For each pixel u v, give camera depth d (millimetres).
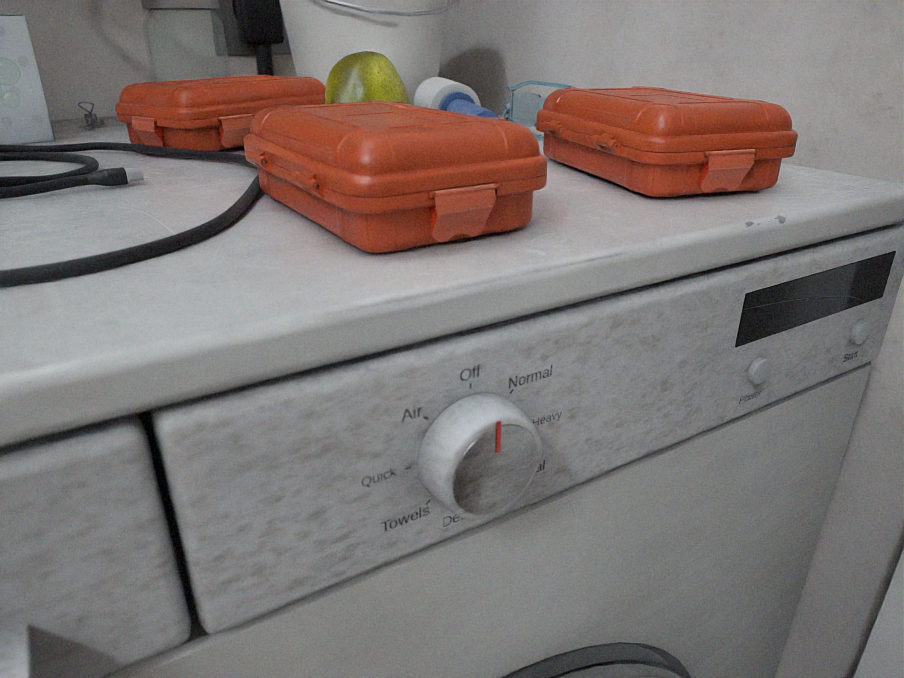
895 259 424
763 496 459
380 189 265
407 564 298
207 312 228
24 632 207
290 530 251
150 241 307
